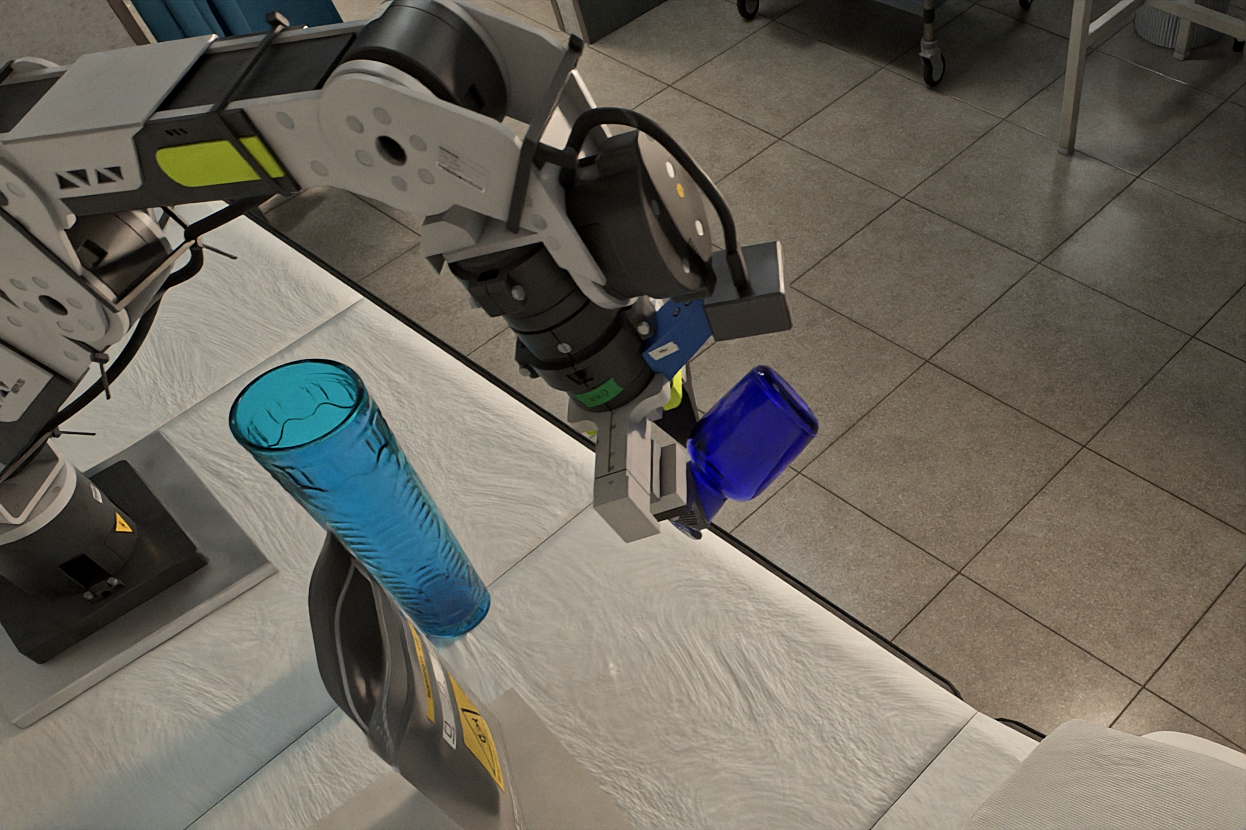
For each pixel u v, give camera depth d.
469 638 0.732
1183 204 2.159
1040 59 2.447
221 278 0.940
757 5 2.562
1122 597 1.664
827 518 1.765
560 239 0.411
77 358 0.519
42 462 0.692
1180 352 1.940
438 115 0.369
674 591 0.747
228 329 0.905
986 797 0.642
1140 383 1.903
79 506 0.700
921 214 2.169
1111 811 0.450
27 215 0.434
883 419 1.877
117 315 0.488
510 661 0.721
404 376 0.868
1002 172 2.233
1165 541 1.718
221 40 0.417
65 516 0.691
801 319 2.018
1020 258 2.089
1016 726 0.680
